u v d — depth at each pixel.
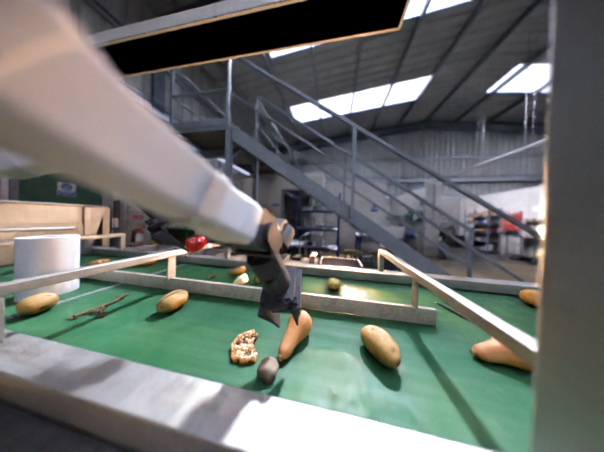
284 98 5.399
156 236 0.312
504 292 0.662
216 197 0.135
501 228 5.183
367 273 0.761
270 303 0.288
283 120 6.578
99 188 0.089
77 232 1.032
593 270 0.093
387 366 0.302
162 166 0.096
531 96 5.313
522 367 0.310
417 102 6.141
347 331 0.415
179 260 0.960
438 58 4.443
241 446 0.172
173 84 2.344
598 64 0.094
